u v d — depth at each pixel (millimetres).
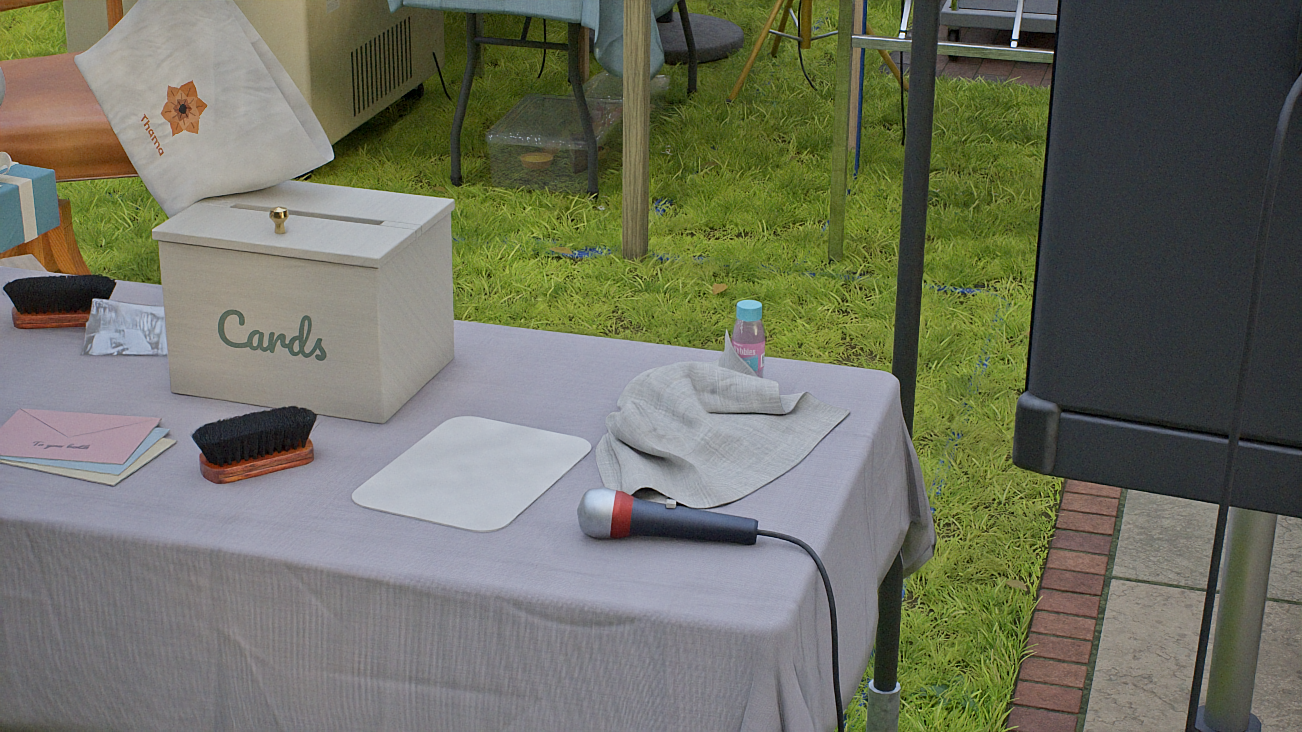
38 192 2510
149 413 2360
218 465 2204
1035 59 4640
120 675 2149
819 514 2153
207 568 2086
